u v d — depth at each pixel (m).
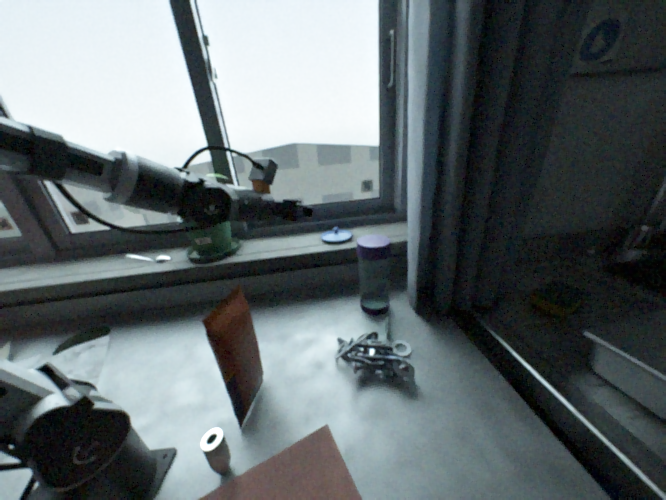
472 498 0.249
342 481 0.269
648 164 0.657
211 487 0.276
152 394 0.394
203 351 0.474
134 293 0.607
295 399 0.366
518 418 0.315
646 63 0.541
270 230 0.722
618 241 0.727
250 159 0.382
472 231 0.445
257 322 0.542
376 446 0.300
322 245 0.628
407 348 0.434
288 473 0.280
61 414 0.193
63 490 0.201
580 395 0.336
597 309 0.499
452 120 0.373
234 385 0.300
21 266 0.674
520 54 0.356
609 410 0.321
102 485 0.231
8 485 0.294
